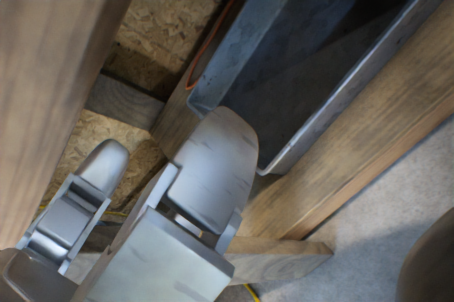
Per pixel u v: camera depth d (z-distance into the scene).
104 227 0.322
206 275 0.073
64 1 0.131
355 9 0.498
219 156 0.087
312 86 0.545
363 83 0.476
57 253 0.155
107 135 0.920
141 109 0.803
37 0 0.127
